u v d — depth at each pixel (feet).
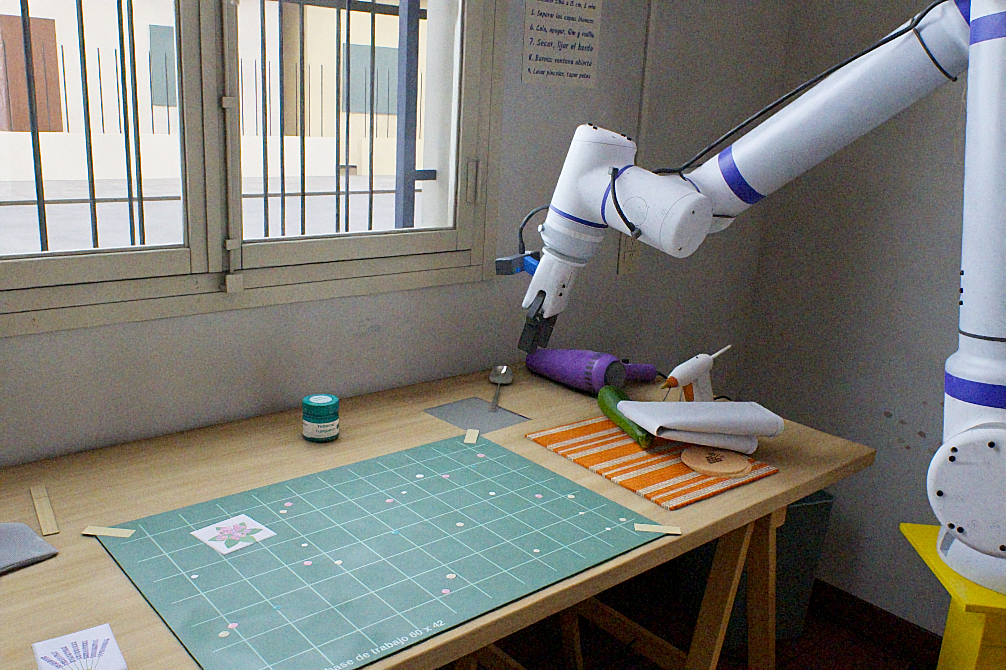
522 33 5.534
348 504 3.854
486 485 4.119
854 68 3.968
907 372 7.010
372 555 3.440
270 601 3.095
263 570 3.291
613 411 4.895
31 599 3.047
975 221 3.301
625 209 4.292
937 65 3.749
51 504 3.729
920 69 3.784
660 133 6.623
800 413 7.788
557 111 5.883
